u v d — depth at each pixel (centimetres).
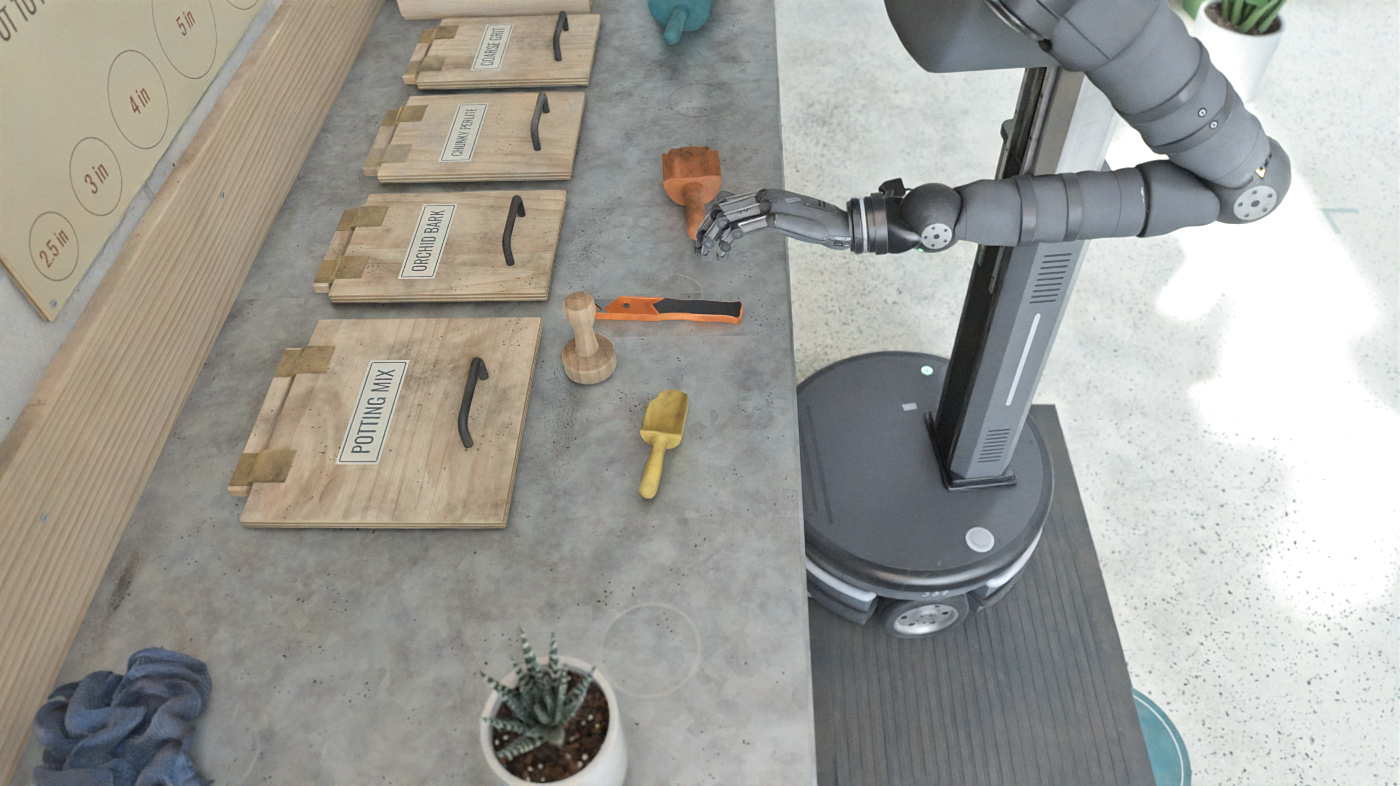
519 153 124.8
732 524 88.5
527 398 97.6
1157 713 164.5
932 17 93.9
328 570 86.5
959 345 153.6
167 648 81.6
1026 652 172.6
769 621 82.0
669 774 73.6
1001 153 126.6
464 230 114.7
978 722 164.4
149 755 74.4
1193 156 85.7
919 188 95.3
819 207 96.2
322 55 134.2
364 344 102.6
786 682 78.3
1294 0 328.9
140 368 92.8
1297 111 283.6
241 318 108.7
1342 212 251.8
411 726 76.7
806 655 79.7
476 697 78.2
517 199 112.7
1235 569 182.6
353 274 109.9
